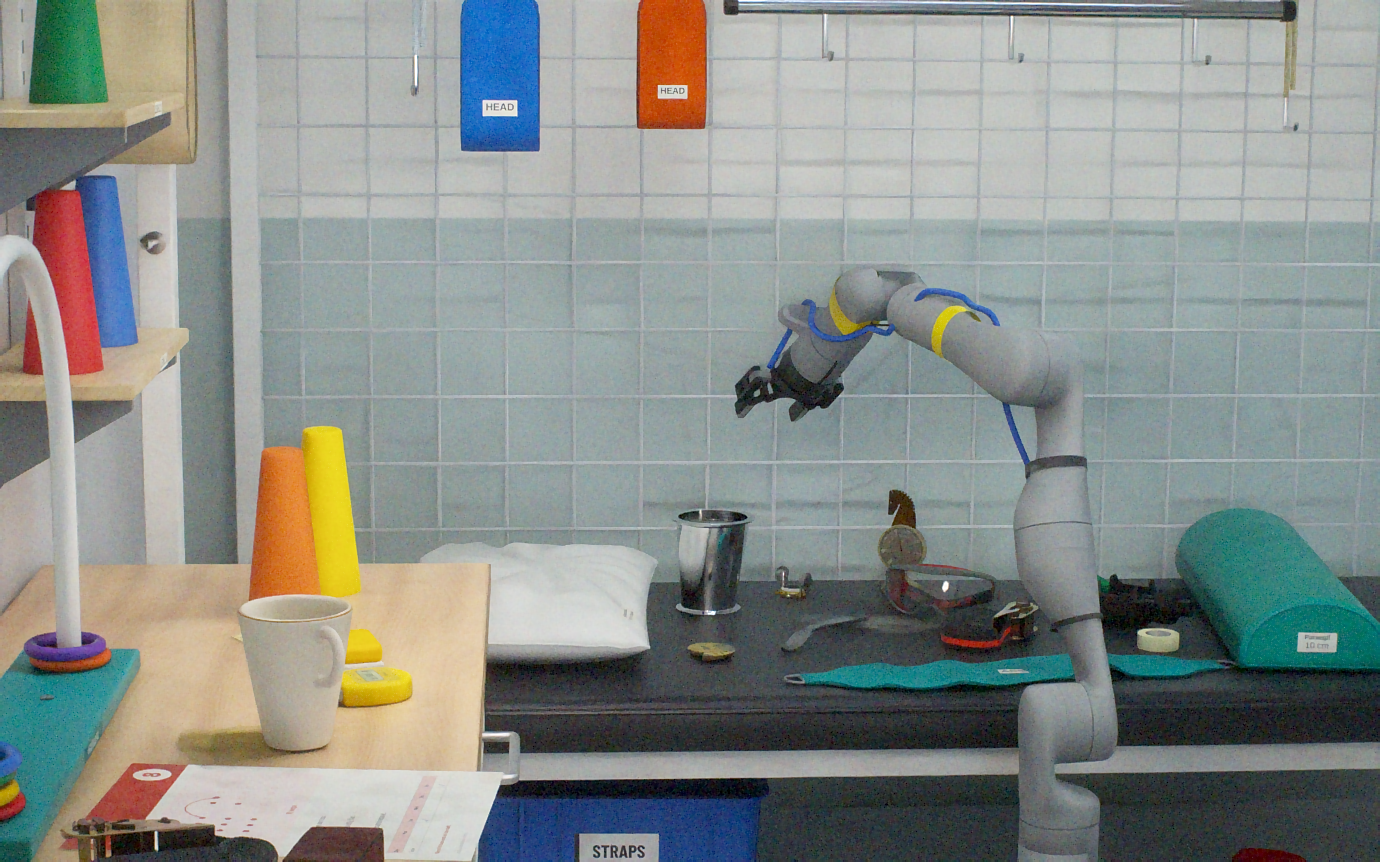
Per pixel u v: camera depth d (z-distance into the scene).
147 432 2.898
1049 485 3.013
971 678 3.253
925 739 3.225
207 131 3.832
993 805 3.904
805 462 3.901
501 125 3.041
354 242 3.873
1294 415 4.010
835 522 3.992
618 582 3.461
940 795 4.077
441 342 3.907
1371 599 3.745
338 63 3.827
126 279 2.631
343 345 3.898
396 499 3.943
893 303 3.240
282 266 3.872
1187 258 3.958
